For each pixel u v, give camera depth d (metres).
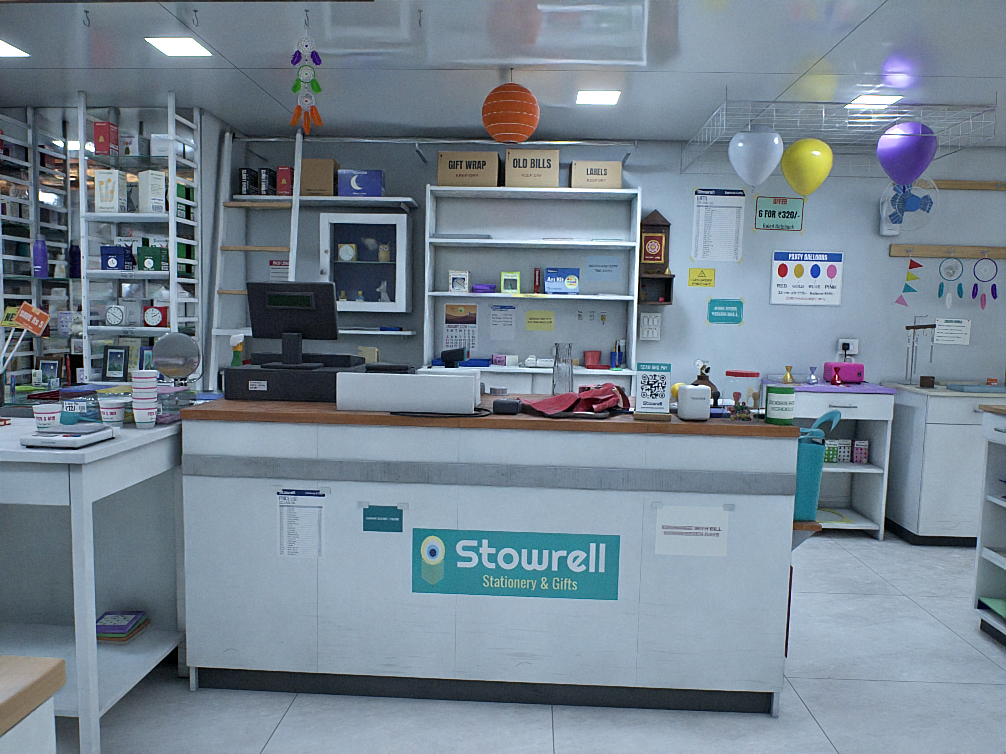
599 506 2.173
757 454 2.139
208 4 2.516
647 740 2.090
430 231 4.203
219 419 2.189
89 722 1.840
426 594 2.219
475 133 4.274
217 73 3.264
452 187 4.111
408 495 2.195
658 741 2.086
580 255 4.396
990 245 4.298
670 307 4.411
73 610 2.437
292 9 2.547
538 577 2.198
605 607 2.198
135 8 2.557
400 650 2.238
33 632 2.318
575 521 2.180
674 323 4.418
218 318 3.981
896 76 3.084
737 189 4.335
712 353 4.423
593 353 4.328
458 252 4.426
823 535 4.132
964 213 4.289
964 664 2.588
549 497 2.177
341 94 3.553
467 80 3.297
